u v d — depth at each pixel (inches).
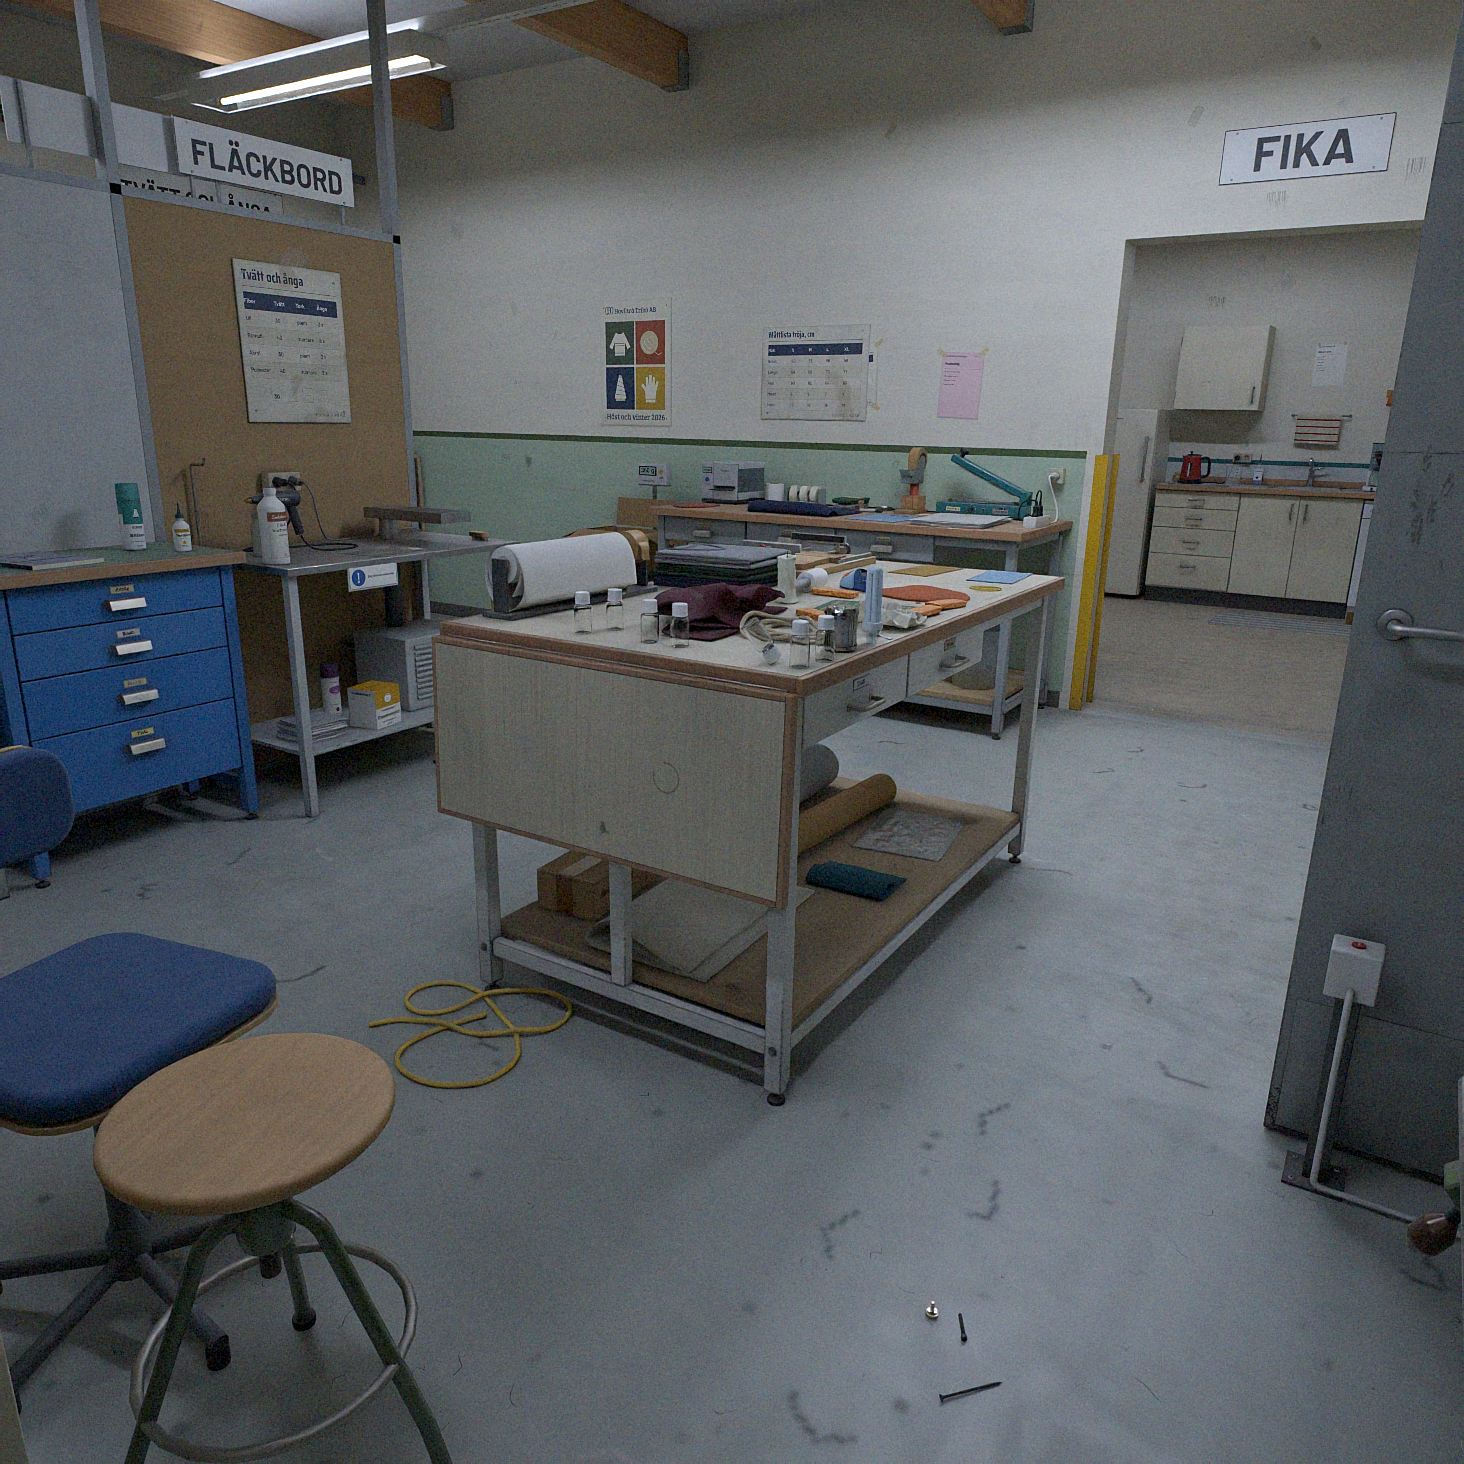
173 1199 44.75
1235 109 170.68
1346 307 309.39
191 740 134.60
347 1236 71.65
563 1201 75.18
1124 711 205.96
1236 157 171.89
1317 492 302.87
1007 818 130.30
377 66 160.81
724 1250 71.02
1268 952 112.57
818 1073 90.39
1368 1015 77.98
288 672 163.96
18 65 213.29
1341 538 303.26
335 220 277.67
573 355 250.07
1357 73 161.50
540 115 239.97
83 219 129.79
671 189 226.84
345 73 191.64
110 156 131.11
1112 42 177.62
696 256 227.29
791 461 226.33
